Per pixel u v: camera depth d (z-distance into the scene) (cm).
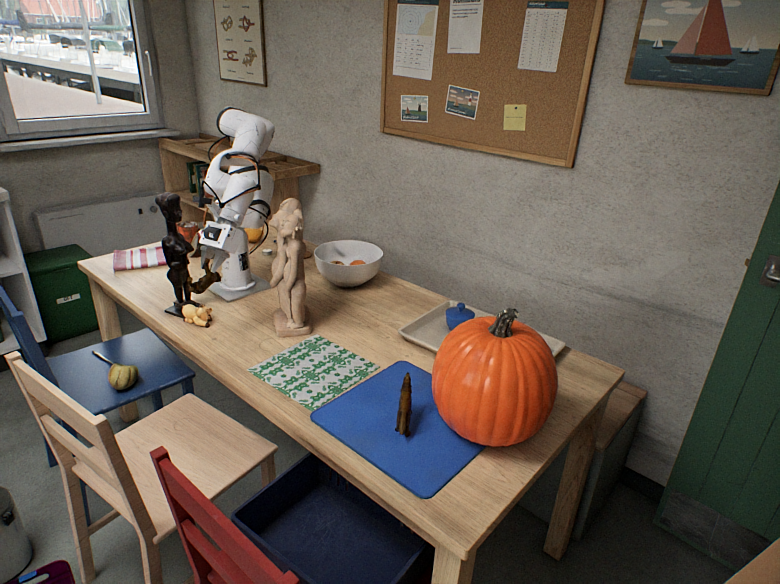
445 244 232.2
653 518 192.6
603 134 173.0
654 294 177.3
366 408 125.7
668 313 176.1
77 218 295.4
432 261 240.3
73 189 297.9
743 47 140.5
